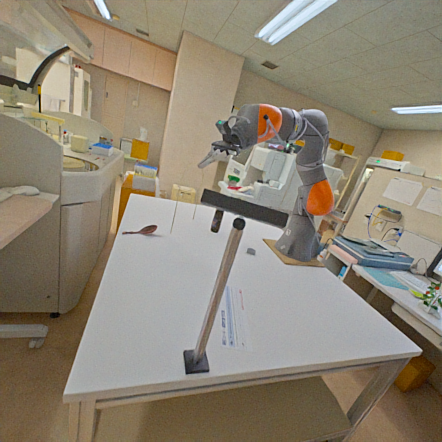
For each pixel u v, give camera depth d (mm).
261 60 3321
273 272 1121
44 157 1007
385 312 1954
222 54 3299
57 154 1015
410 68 2398
